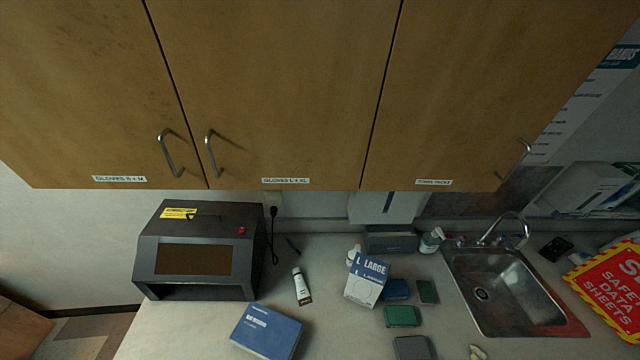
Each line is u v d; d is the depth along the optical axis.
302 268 1.074
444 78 0.437
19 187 0.950
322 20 0.367
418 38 0.391
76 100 0.426
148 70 0.399
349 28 0.376
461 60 0.418
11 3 0.342
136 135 0.475
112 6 0.345
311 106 0.457
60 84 0.408
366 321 0.926
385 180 0.596
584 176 0.996
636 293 0.917
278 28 0.370
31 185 0.542
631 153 1.024
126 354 0.809
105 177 0.537
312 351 0.842
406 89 0.446
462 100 0.467
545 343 0.921
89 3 0.343
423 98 0.459
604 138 0.963
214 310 0.920
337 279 1.046
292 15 0.360
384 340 0.882
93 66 0.392
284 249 1.141
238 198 1.058
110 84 0.411
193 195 1.030
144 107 0.439
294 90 0.434
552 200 1.110
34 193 0.973
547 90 0.466
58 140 0.474
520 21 0.387
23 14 0.350
